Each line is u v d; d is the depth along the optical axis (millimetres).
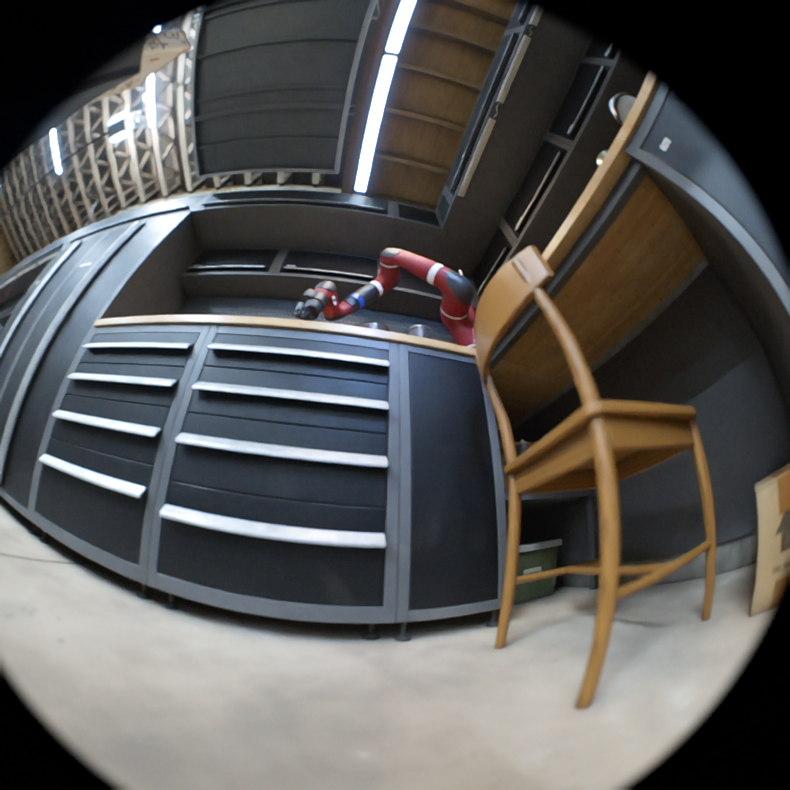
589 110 317
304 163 1387
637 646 215
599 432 310
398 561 641
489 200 1166
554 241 507
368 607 580
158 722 102
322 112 1003
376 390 831
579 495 868
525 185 962
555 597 773
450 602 612
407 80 831
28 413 509
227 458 667
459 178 1106
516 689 256
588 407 326
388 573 623
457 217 1313
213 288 1468
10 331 554
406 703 269
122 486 544
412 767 121
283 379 791
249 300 1559
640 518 624
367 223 1409
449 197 1268
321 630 620
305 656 434
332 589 586
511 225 1162
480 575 654
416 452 772
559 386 1087
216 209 1208
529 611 682
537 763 76
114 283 843
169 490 596
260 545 597
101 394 643
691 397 459
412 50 557
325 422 760
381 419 794
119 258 921
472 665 384
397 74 785
